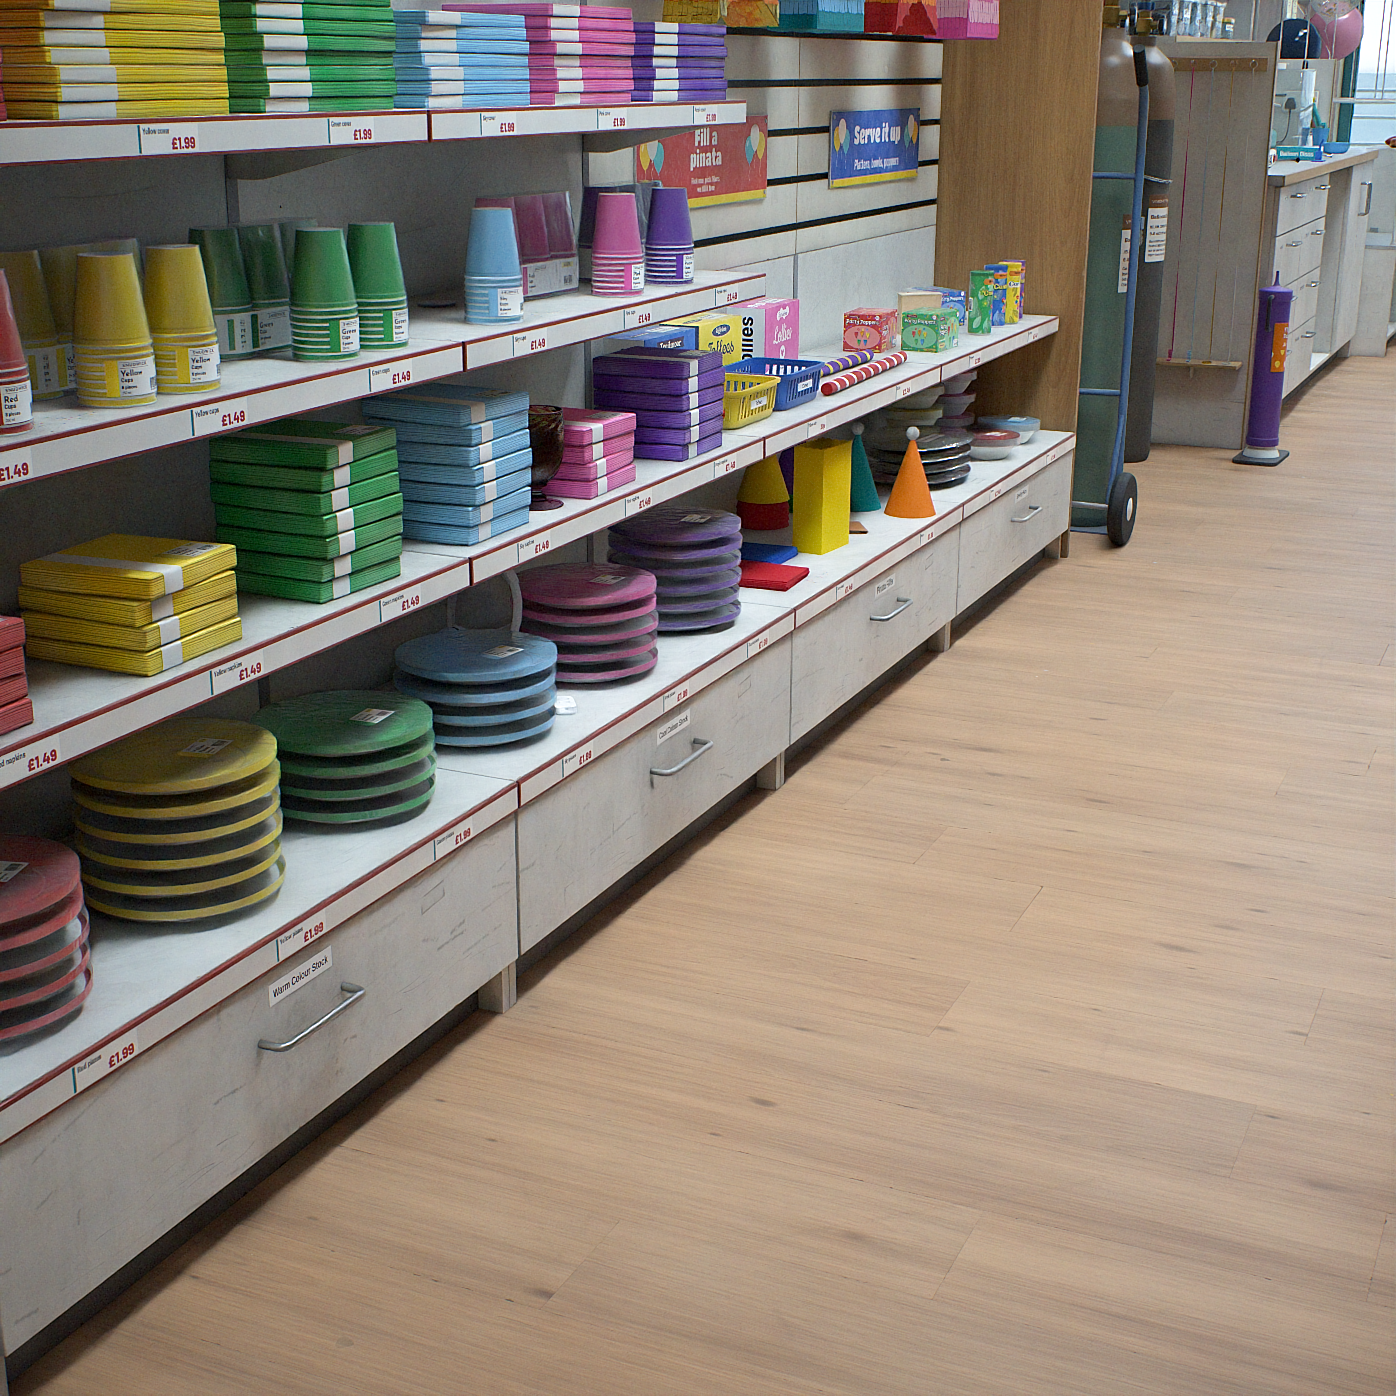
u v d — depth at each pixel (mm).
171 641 2110
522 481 2754
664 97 3084
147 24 2006
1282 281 6928
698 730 3206
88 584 2082
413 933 2471
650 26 3017
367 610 2388
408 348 2446
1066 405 5227
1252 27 9066
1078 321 5153
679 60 3115
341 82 2314
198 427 2056
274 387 2165
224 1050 2140
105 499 2449
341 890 2309
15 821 2379
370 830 2487
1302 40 8987
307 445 2333
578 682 3078
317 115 2237
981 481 4610
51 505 2364
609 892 3111
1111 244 5432
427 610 3170
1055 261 5135
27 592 2119
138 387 2014
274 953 2194
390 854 2412
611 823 2953
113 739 1999
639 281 3005
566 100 2799
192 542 2208
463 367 2523
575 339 2777
